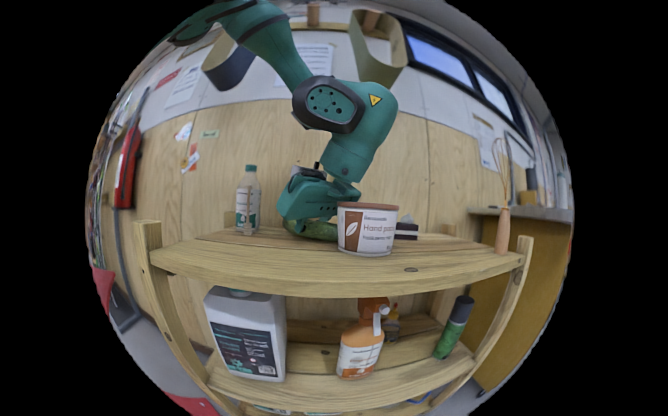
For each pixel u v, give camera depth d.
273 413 0.276
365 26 0.469
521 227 0.356
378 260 0.242
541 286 0.175
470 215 0.608
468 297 0.314
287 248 0.286
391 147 0.568
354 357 0.275
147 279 0.144
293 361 0.341
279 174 0.550
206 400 0.218
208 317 0.223
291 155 0.549
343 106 0.223
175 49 0.399
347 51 0.532
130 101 0.386
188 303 0.549
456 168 0.591
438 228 0.598
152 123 0.479
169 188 0.519
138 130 0.395
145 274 0.143
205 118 0.514
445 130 0.579
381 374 0.295
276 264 0.201
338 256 0.256
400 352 0.371
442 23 0.468
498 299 0.406
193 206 0.533
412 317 0.550
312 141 0.550
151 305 0.145
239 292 0.251
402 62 0.396
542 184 0.690
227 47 0.413
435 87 0.566
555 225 0.153
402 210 0.583
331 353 0.385
